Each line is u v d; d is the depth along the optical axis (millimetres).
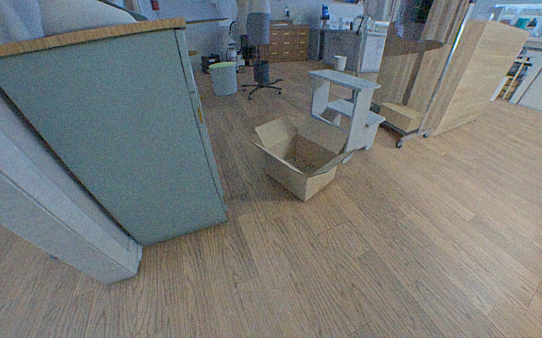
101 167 489
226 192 1019
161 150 548
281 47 3819
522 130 1570
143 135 497
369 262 689
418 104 1480
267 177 1108
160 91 453
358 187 1023
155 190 618
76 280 607
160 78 435
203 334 509
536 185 945
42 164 387
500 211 817
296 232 822
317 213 899
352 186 1031
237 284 644
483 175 1048
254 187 1047
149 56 396
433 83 1306
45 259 661
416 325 499
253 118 1724
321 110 1299
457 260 650
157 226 716
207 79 3055
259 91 2356
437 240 732
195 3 3080
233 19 3515
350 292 606
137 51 378
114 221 639
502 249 659
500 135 1481
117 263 572
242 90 2420
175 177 624
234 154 1292
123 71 388
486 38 972
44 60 307
